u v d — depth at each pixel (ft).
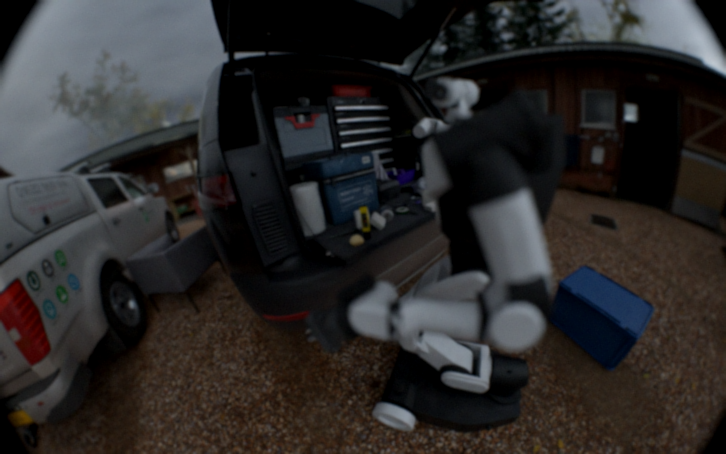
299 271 2.874
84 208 3.367
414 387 2.726
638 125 10.584
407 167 5.654
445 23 3.361
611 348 2.272
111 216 4.793
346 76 4.305
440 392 2.635
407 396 2.574
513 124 0.712
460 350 2.642
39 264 1.365
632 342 1.869
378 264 3.305
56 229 2.081
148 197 8.904
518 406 2.125
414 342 2.381
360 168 3.553
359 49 3.805
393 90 5.734
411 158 5.749
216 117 2.160
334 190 3.339
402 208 3.752
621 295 2.607
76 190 3.099
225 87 2.437
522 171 0.905
